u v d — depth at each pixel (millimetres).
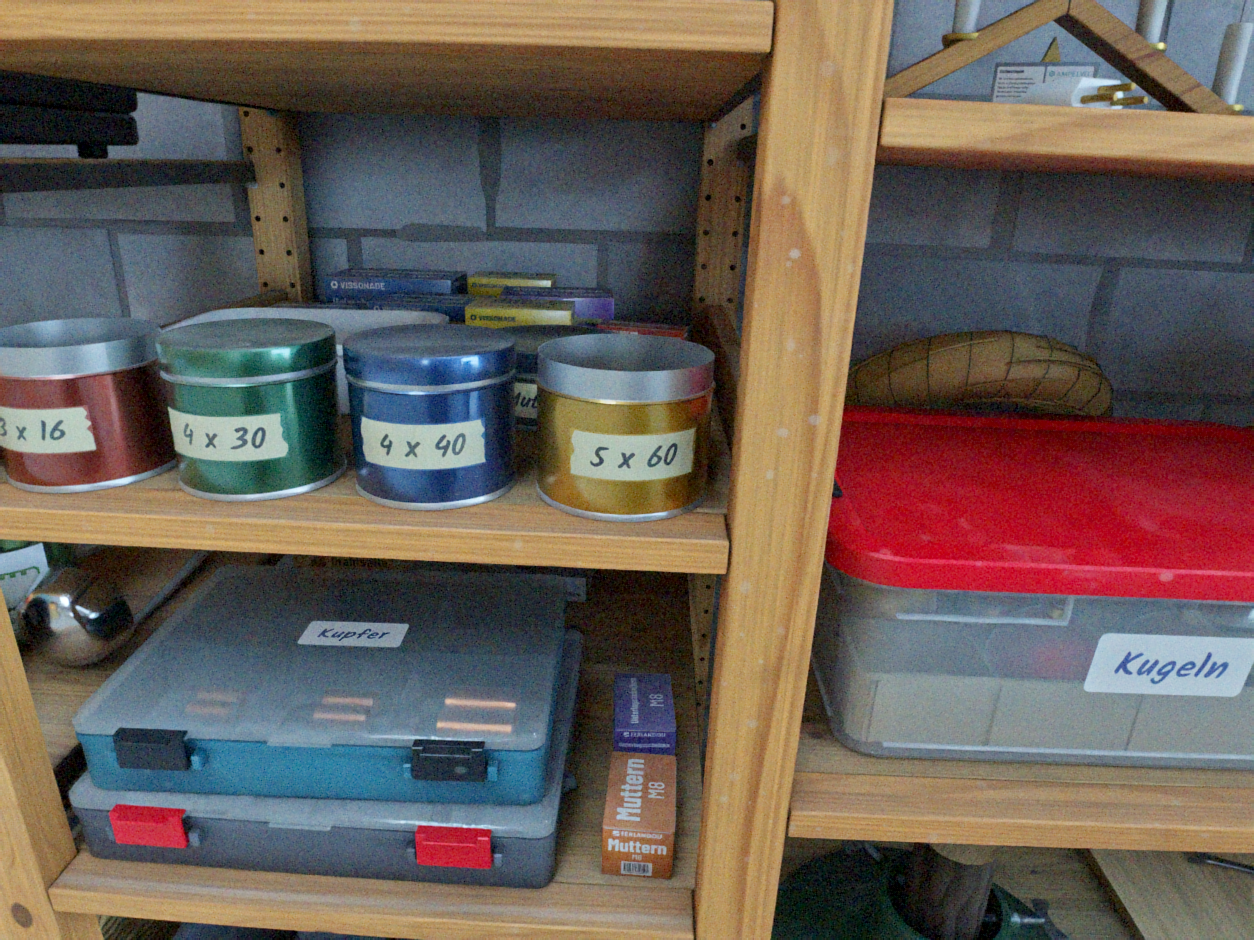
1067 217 808
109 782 480
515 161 810
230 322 440
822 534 375
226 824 483
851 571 416
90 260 860
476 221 832
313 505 402
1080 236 814
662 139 798
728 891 455
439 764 461
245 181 753
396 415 383
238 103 673
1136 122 308
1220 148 310
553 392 387
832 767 468
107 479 411
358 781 479
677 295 851
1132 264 823
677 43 305
